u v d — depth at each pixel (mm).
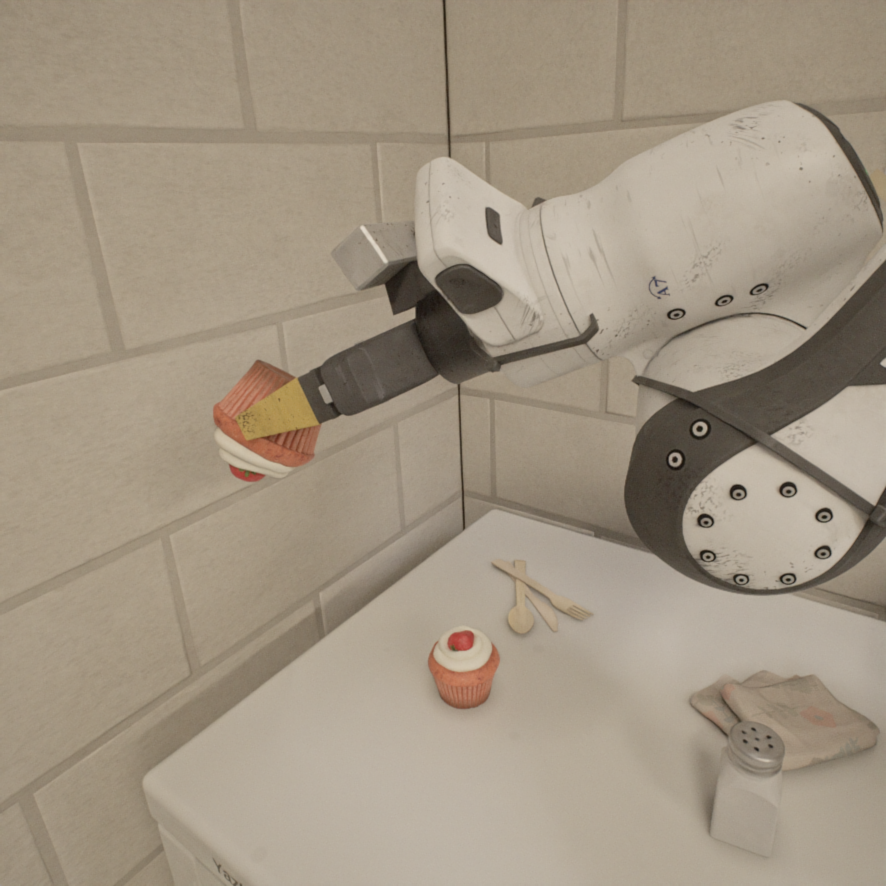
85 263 614
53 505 631
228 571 821
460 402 1174
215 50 679
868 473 233
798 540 243
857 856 518
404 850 540
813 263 282
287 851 543
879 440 229
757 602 820
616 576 886
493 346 329
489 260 296
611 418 1007
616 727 648
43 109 563
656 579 875
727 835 528
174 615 768
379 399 342
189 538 765
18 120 549
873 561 849
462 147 1003
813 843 529
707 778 589
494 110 953
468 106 974
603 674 716
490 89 946
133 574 715
